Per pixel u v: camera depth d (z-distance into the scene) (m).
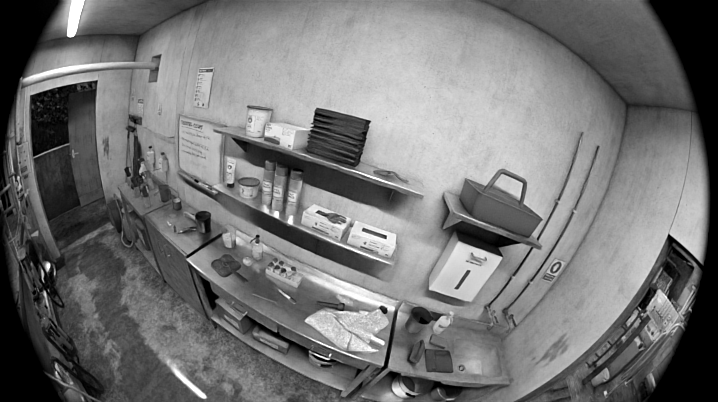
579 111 0.578
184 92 1.175
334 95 0.925
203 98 1.132
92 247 1.220
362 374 0.950
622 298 0.323
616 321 0.309
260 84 1.000
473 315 1.119
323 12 0.780
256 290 1.071
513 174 0.686
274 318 0.947
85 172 1.490
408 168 0.949
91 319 0.637
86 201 1.591
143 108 1.421
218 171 1.276
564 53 0.504
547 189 0.766
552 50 0.529
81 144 1.281
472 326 1.132
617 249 0.457
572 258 0.798
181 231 1.228
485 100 0.745
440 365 0.876
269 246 1.376
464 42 0.678
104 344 0.583
